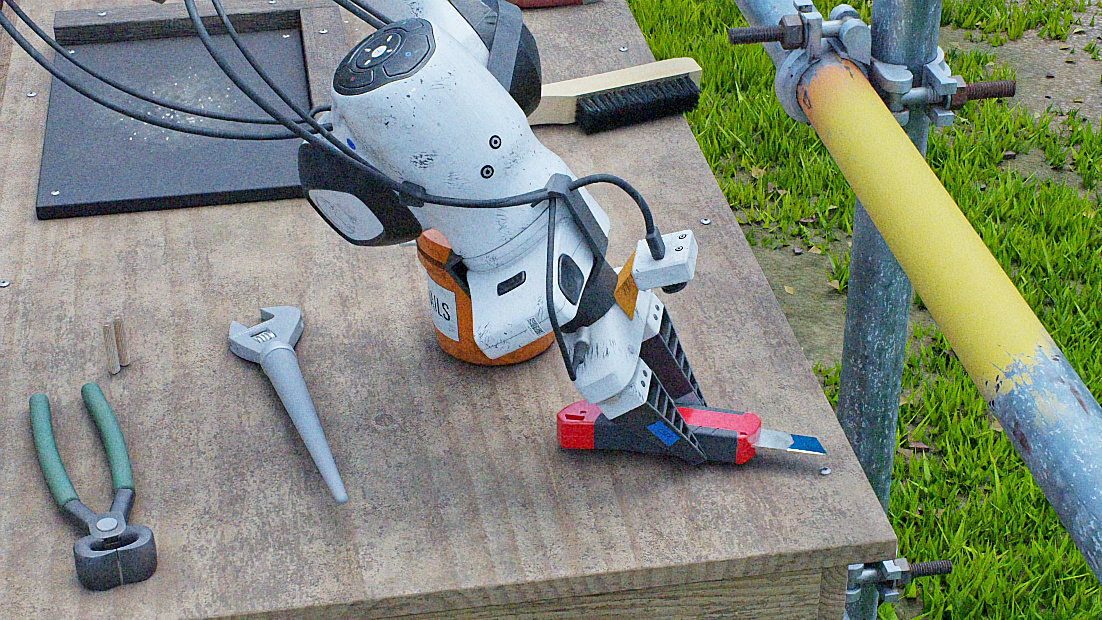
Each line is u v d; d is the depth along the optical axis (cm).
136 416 131.7
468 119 111.9
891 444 152.2
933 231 113.2
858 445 151.4
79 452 128.2
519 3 190.0
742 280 146.3
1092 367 726.3
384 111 111.2
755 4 144.5
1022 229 826.8
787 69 134.5
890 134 123.3
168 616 114.2
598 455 127.4
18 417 131.7
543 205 114.8
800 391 133.6
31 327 141.5
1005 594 616.2
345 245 151.3
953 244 111.5
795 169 850.3
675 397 127.9
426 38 112.2
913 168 119.4
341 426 130.5
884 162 120.7
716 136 902.9
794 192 852.3
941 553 642.4
